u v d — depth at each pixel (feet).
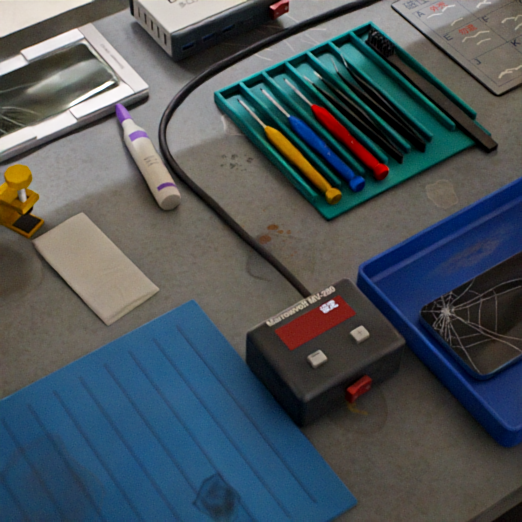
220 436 2.622
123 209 3.070
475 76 3.392
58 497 2.526
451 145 3.206
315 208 3.077
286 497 2.529
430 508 2.537
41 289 2.903
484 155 3.201
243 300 2.885
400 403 2.702
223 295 2.895
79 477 2.556
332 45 3.423
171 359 2.749
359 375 2.630
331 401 2.636
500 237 3.005
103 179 3.137
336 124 3.202
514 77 3.388
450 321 2.795
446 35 3.503
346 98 3.283
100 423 2.641
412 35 3.512
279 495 2.532
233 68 3.416
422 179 3.144
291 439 2.618
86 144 3.218
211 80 3.383
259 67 3.419
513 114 3.302
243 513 2.505
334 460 2.608
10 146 3.157
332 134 3.209
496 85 3.367
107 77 3.337
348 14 3.571
